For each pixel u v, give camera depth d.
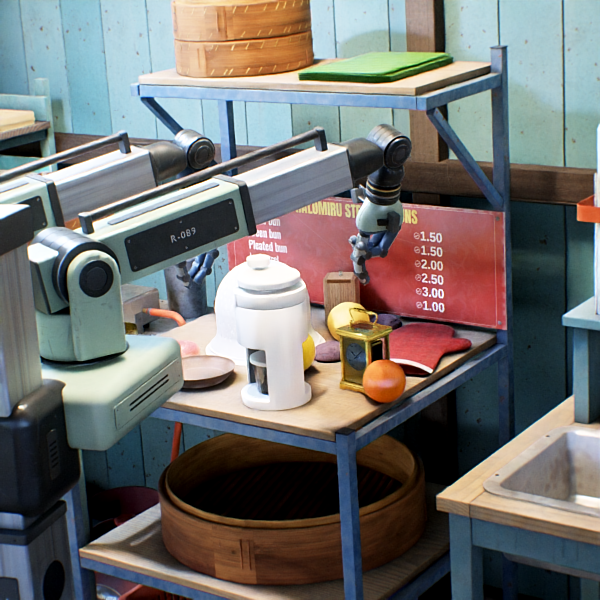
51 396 2.092
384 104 2.687
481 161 3.136
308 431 2.585
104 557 2.979
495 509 2.459
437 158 3.153
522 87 3.043
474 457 3.352
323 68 2.810
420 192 3.197
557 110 3.012
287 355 2.652
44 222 2.467
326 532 2.788
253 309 2.629
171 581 2.884
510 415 3.048
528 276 3.151
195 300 3.458
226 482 3.220
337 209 3.151
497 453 2.683
